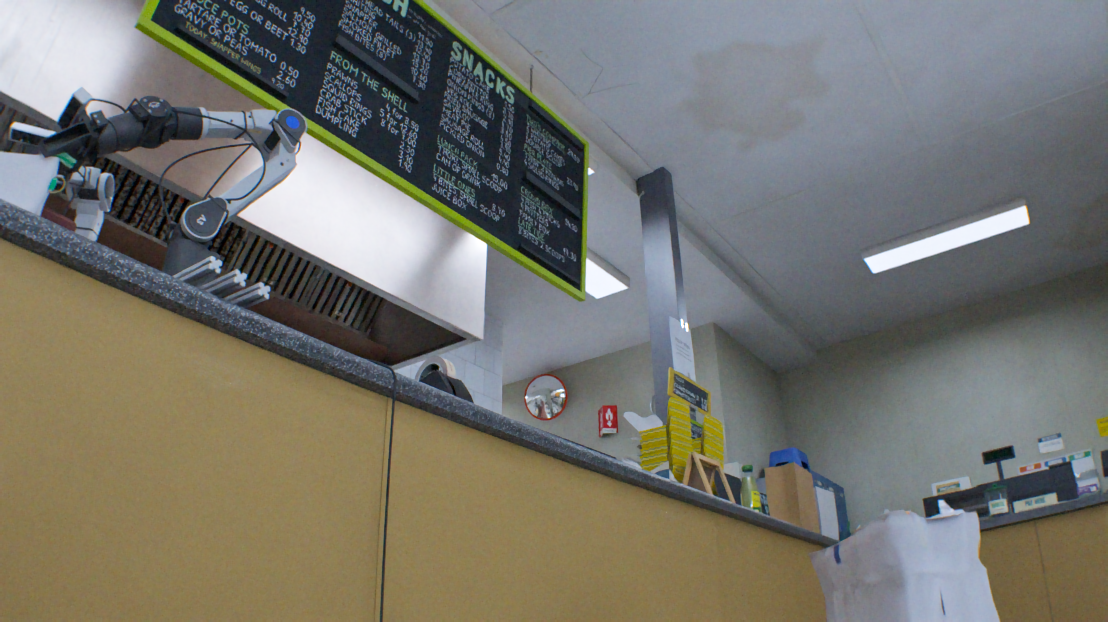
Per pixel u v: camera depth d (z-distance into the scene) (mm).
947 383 5967
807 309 6088
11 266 766
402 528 1171
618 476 1724
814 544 2776
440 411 1302
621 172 4349
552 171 3444
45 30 2396
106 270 851
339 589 1035
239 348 1017
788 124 4045
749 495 2513
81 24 2536
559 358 6531
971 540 928
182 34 1952
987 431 5623
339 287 4224
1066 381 5358
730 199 4689
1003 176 4440
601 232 4769
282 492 1008
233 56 2083
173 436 894
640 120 4017
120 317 875
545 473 1524
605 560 1608
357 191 3631
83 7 2555
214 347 983
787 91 3808
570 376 6623
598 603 1540
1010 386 5629
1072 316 5490
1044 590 2619
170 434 891
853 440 6299
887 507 5906
